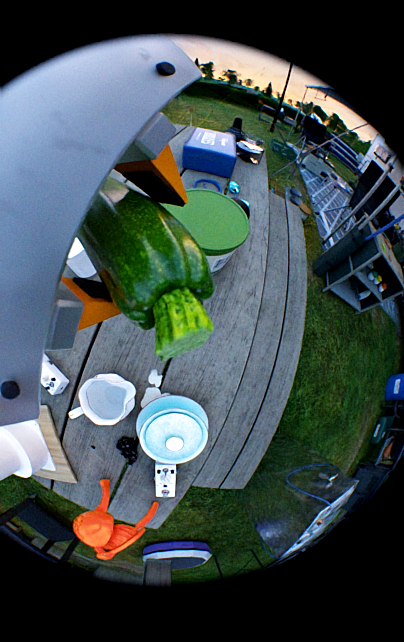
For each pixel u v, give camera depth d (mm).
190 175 468
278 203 851
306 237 1330
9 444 181
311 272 1223
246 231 270
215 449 527
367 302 952
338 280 961
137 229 54
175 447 211
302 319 660
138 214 58
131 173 61
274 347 630
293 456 552
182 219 275
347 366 975
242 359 330
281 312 667
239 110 3085
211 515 675
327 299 1161
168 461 219
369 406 849
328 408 915
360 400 879
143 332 341
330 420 882
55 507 632
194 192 295
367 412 832
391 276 614
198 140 410
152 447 221
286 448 663
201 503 738
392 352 993
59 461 250
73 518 608
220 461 510
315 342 1068
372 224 536
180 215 277
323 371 1006
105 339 337
